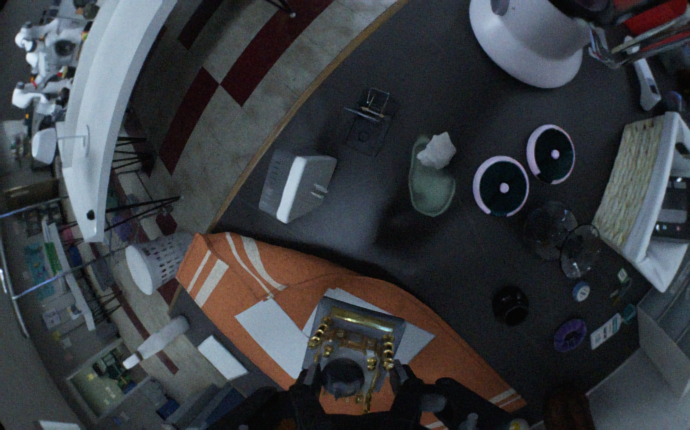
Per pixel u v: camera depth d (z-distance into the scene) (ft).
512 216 1.035
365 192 1.212
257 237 1.460
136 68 1.951
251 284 1.532
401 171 1.139
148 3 1.555
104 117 2.187
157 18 1.643
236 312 1.698
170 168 5.527
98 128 2.301
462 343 1.258
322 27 3.689
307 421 0.257
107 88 2.063
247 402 0.312
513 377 1.225
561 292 1.022
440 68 0.963
